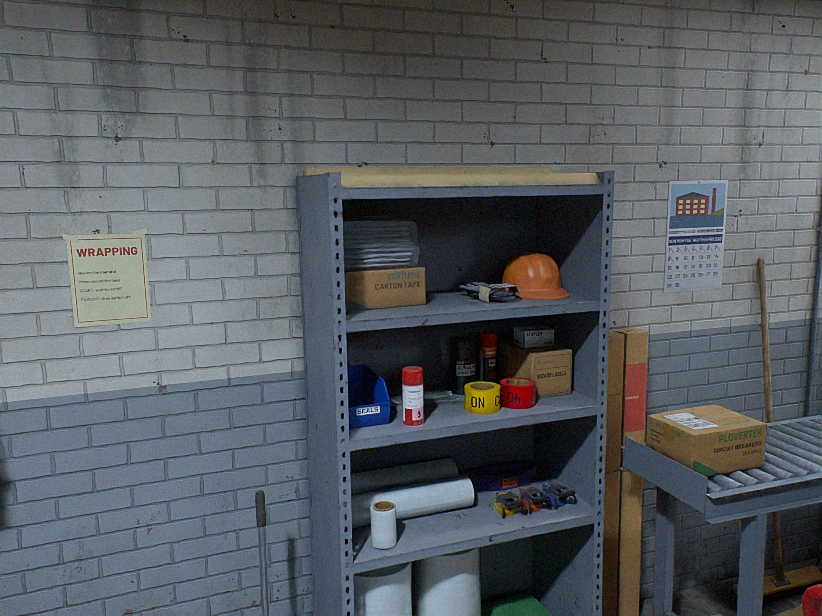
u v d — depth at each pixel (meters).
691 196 2.818
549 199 2.490
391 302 2.110
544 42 2.491
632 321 2.812
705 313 2.937
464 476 2.370
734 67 2.797
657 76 2.678
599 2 2.544
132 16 2.023
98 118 2.031
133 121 2.063
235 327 2.256
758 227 2.967
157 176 2.108
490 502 2.403
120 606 2.263
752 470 2.325
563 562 2.581
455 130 2.422
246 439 2.325
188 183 2.141
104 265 2.093
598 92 2.599
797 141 2.968
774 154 2.936
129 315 2.138
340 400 1.931
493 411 2.180
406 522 2.267
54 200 2.023
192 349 2.219
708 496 2.146
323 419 2.116
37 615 2.179
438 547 2.117
